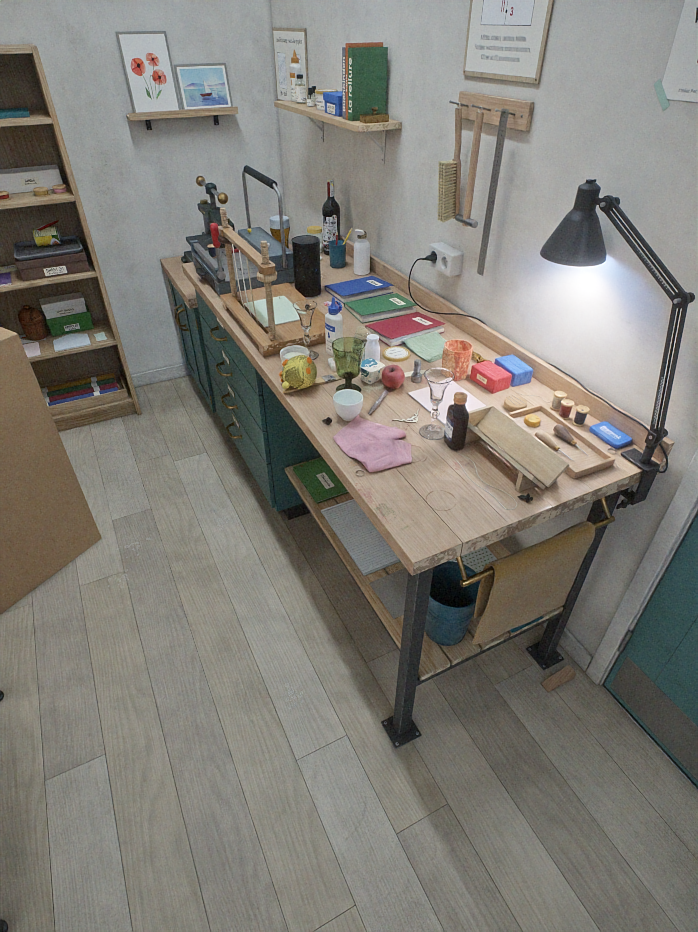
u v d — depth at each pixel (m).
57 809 1.509
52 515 2.048
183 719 1.701
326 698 1.752
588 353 1.444
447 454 1.327
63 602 2.044
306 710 1.722
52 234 2.461
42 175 2.365
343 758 1.610
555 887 1.369
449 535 1.119
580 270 1.392
